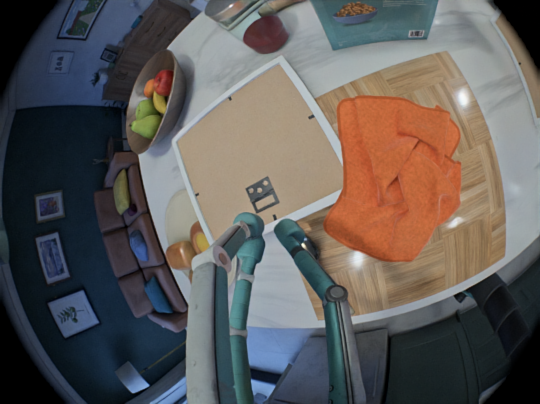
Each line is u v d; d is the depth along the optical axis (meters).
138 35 1.042
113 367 0.948
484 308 0.284
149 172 0.513
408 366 0.636
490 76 0.102
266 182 0.297
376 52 0.208
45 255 0.827
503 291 0.220
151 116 0.382
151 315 1.677
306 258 0.132
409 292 0.236
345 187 0.240
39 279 0.628
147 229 1.581
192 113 0.392
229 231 0.112
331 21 0.165
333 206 0.264
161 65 0.389
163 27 1.138
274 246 0.340
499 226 0.142
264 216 0.302
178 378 1.440
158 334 1.802
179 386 1.387
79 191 1.514
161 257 1.611
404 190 0.206
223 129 0.315
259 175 0.299
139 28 0.958
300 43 0.260
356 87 0.237
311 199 0.275
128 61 1.289
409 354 0.732
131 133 0.450
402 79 0.200
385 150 0.211
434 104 0.184
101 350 0.966
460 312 0.751
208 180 0.334
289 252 0.149
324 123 0.254
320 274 0.117
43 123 0.905
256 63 0.303
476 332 0.441
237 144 0.308
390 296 0.252
